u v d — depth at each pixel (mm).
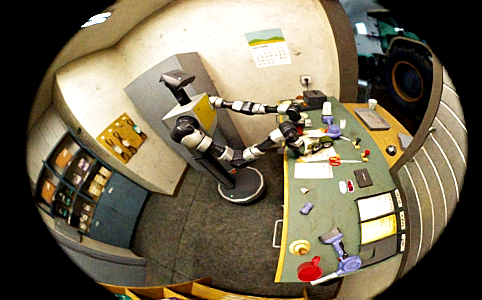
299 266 278
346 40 498
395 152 464
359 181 473
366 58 2744
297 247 331
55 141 491
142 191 1784
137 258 834
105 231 815
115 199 1248
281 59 952
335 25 408
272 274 734
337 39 524
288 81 1139
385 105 2112
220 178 1247
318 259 253
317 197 512
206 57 994
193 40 819
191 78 587
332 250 302
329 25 461
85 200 897
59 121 529
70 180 723
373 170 491
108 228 896
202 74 1046
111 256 474
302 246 328
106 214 991
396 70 1221
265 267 825
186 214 1550
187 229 1361
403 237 132
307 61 917
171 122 637
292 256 338
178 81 506
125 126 1162
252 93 1314
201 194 1769
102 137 870
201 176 2041
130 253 877
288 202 539
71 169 784
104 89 800
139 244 1166
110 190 1216
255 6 475
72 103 440
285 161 719
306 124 885
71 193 616
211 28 711
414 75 749
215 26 693
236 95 1355
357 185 477
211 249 1100
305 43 761
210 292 433
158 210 1681
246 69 1089
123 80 1021
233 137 1630
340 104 1009
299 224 444
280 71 1062
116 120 1035
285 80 1135
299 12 468
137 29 529
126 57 847
